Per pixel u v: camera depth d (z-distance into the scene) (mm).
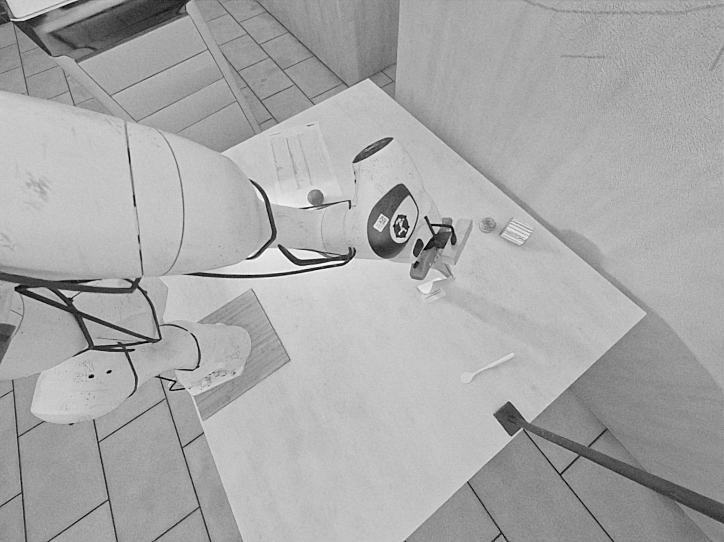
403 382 667
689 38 417
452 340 700
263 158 1005
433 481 584
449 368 673
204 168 159
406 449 610
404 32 898
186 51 1325
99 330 323
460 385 656
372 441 620
